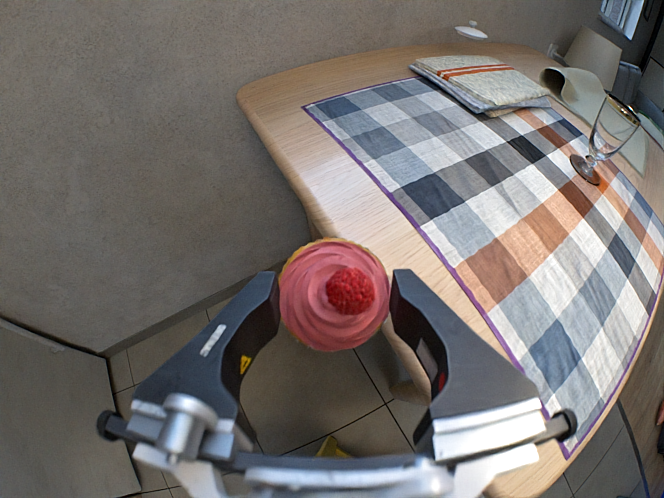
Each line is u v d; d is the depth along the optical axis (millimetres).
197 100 423
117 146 398
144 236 600
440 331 94
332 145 305
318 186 273
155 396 73
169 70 349
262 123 346
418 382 182
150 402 71
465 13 462
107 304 699
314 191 270
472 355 82
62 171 354
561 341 167
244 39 370
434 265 218
